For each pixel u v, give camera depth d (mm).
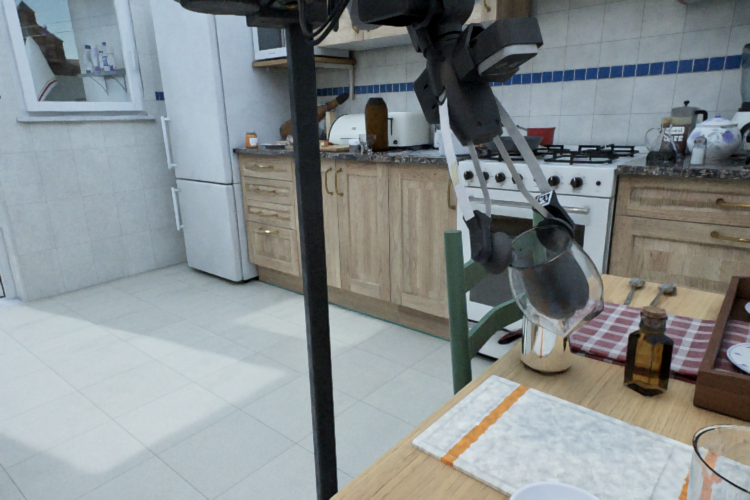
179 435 1794
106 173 3366
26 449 1758
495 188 1985
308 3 685
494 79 494
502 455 520
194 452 1702
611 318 839
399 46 2855
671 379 664
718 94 1971
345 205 2603
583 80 2267
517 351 746
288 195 2898
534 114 2441
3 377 2246
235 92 3045
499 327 956
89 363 2339
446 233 760
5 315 2944
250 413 1907
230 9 683
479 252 449
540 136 2204
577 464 506
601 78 2215
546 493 407
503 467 503
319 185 848
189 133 3221
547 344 663
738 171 1478
